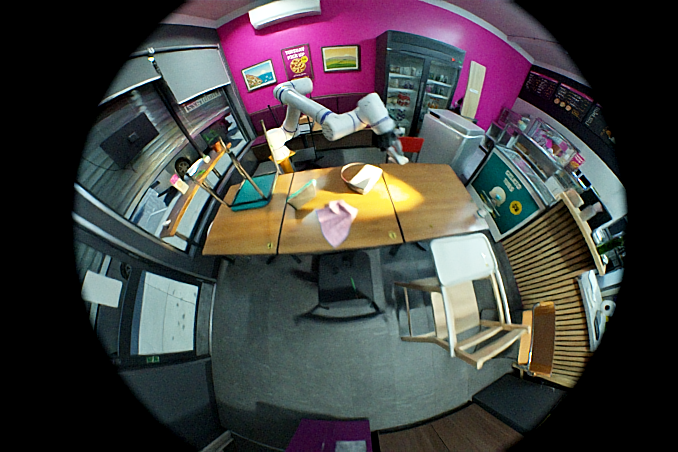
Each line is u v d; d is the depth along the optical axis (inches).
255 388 26.67
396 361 34.47
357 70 61.49
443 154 61.52
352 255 38.33
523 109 49.04
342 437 13.64
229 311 43.36
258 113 74.96
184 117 27.56
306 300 47.59
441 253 25.68
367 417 22.36
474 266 23.37
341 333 41.16
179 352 18.19
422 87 52.07
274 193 37.06
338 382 31.23
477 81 42.14
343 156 93.58
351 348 38.18
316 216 32.07
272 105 74.66
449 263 24.41
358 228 29.94
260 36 31.04
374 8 24.43
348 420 21.81
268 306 45.98
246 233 30.47
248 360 33.17
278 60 48.32
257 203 34.59
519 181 35.15
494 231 53.13
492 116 75.42
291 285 50.61
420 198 33.70
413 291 47.44
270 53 42.80
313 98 75.53
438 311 26.01
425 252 55.21
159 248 24.09
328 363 35.27
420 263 52.93
